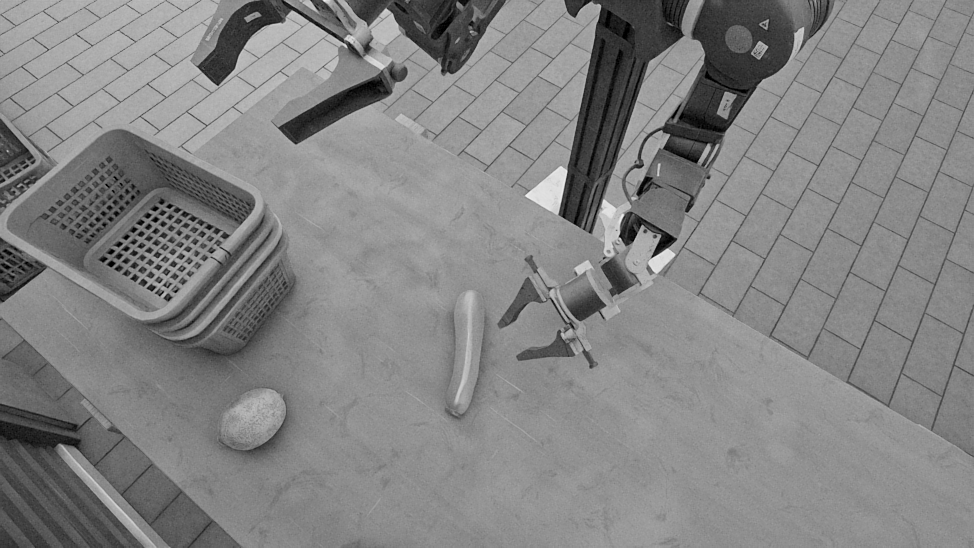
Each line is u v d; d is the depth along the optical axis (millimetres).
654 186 695
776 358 825
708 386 803
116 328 836
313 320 846
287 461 746
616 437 766
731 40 544
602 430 771
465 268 892
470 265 895
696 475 743
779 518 719
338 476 738
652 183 696
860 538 709
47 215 724
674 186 698
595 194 971
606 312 758
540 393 795
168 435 761
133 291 763
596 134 827
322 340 830
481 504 723
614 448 759
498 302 864
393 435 764
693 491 734
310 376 803
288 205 948
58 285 869
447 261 898
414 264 895
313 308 855
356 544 699
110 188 782
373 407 782
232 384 796
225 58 412
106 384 794
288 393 791
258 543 698
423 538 703
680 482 739
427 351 824
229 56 417
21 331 832
